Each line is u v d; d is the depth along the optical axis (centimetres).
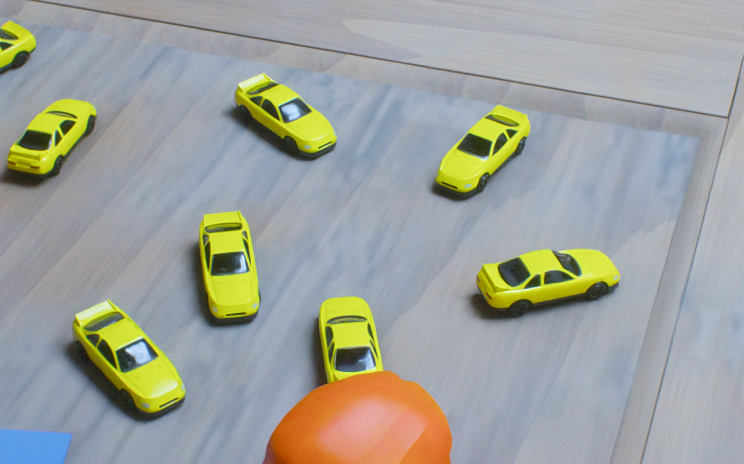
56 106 94.4
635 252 86.0
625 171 91.9
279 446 64.9
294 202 89.5
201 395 77.2
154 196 89.9
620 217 88.4
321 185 90.8
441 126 95.5
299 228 87.6
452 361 79.1
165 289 83.5
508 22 103.1
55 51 102.1
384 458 64.7
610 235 87.2
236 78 99.6
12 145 93.8
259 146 93.8
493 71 98.4
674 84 97.3
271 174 91.5
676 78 97.8
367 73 99.5
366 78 99.5
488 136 90.8
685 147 93.8
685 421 74.4
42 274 84.4
